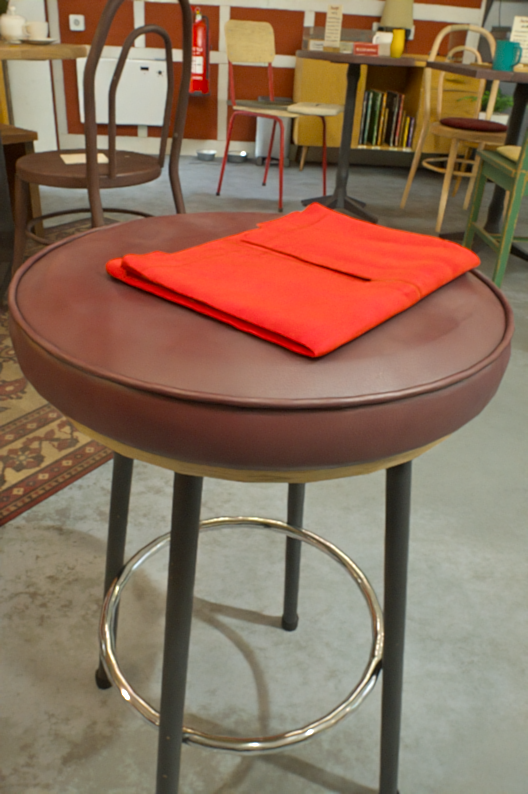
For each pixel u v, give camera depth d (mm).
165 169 3920
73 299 405
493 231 2684
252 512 1207
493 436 1485
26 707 837
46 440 1362
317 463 349
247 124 4293
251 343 362
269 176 3903
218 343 360
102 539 1122
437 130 2924
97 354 358
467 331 403
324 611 1011
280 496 1253
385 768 706
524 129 3959
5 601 989
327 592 1045
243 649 940
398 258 481
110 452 1339
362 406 339
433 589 1063
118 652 922
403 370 358
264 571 1078
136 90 4070
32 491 1215
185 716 842
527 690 902
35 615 970
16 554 1077
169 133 4298
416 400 351
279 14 3955
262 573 1074
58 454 1322
